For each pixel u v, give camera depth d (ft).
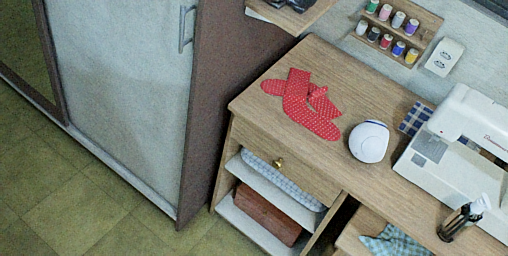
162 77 4.248
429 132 4.231
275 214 5.717
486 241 3.883
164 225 6.089
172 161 5.173
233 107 4.356
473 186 3.913
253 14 3.706
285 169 4.455
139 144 5.454
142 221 6.072
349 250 4.700
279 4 3.572
